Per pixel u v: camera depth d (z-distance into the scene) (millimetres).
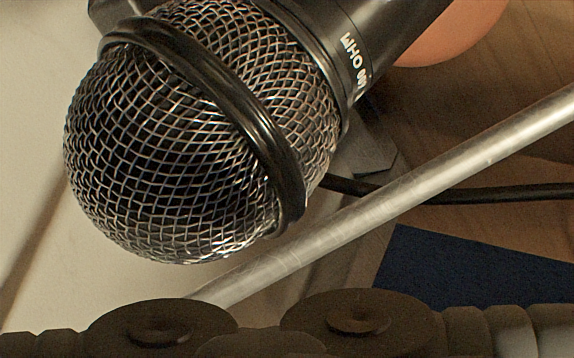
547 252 524
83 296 402
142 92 253
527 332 136
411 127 532
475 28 383
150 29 258
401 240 2633
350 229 313
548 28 422
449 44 384
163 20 262
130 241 266
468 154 305
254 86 254
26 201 391
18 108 396
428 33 378
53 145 405
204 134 252
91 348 137
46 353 137
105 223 265
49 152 403
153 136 252
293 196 264
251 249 479
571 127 452
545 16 419
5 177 386
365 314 139
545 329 136
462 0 373
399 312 140
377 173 546
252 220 263
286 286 493
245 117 251
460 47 388
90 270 407
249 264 319
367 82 280
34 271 387
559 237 510
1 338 142
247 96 251
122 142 254
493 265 2425
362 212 311
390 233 529
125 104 255
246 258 476
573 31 414
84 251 407
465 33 382
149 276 429
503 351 135
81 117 260
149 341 136
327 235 314
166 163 251
